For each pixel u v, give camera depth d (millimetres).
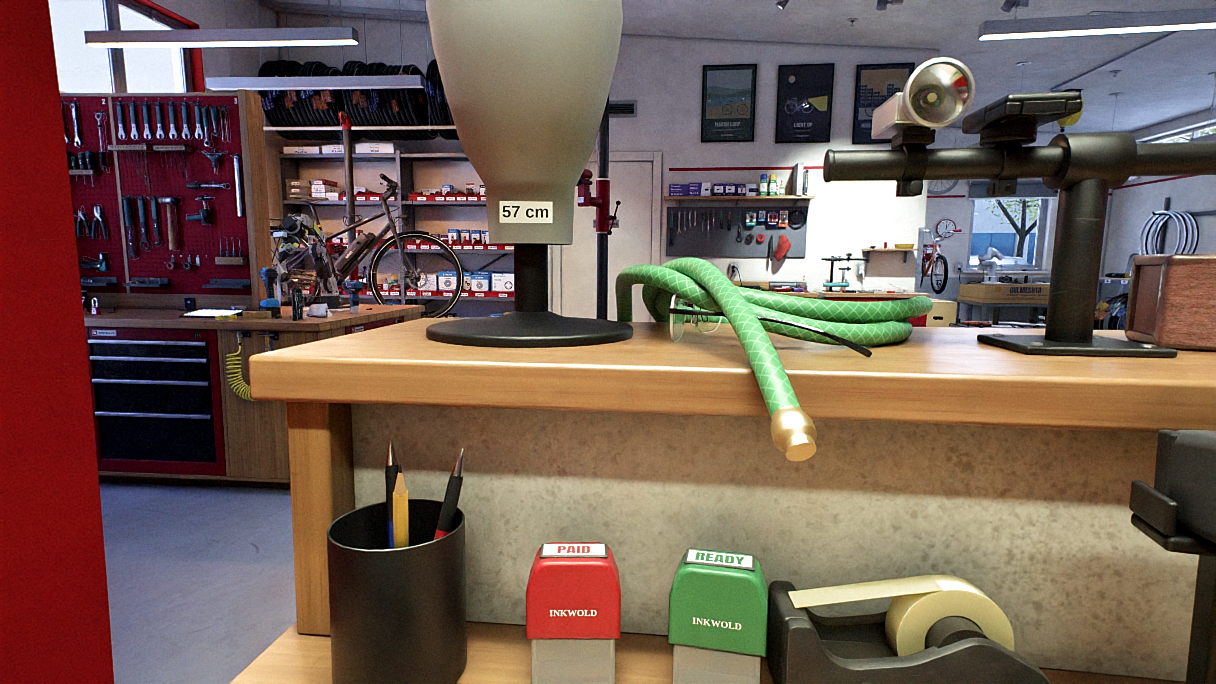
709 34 6232
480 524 479
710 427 450
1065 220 477
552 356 435
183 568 2589
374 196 6591
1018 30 3844
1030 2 5012
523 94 449
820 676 388
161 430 3401
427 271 6978
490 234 533
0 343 1262
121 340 3340
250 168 3746
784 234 6483
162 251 3898
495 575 483
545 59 443
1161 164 462
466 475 476
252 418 3324
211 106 3752
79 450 1424
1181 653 433
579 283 6805
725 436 450
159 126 3789
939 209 9248
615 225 6684
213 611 2278
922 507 440
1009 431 428
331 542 394
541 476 469
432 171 6836
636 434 457
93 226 3904
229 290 3882
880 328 493
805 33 5997
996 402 379
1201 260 477
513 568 481
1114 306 7663
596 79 477
